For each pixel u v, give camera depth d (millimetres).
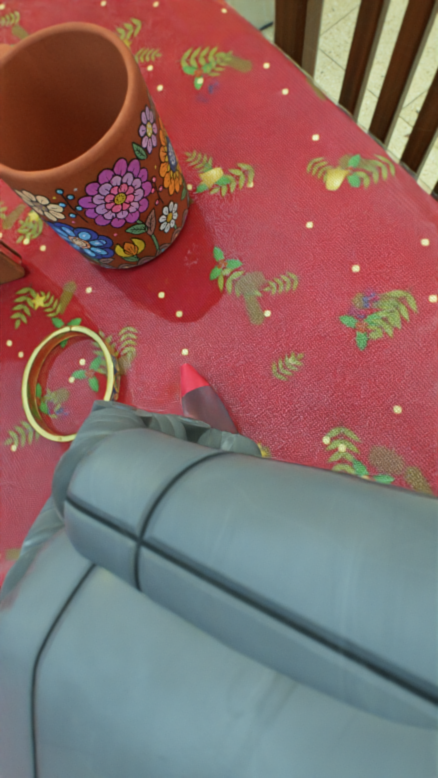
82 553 55
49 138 235
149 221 225
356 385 219
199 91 277
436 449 205
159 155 206
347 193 241
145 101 187
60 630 50
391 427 211
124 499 51
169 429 105
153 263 258
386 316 222
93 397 248
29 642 52
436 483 202
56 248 275
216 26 283
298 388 225
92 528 52
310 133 254
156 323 249
